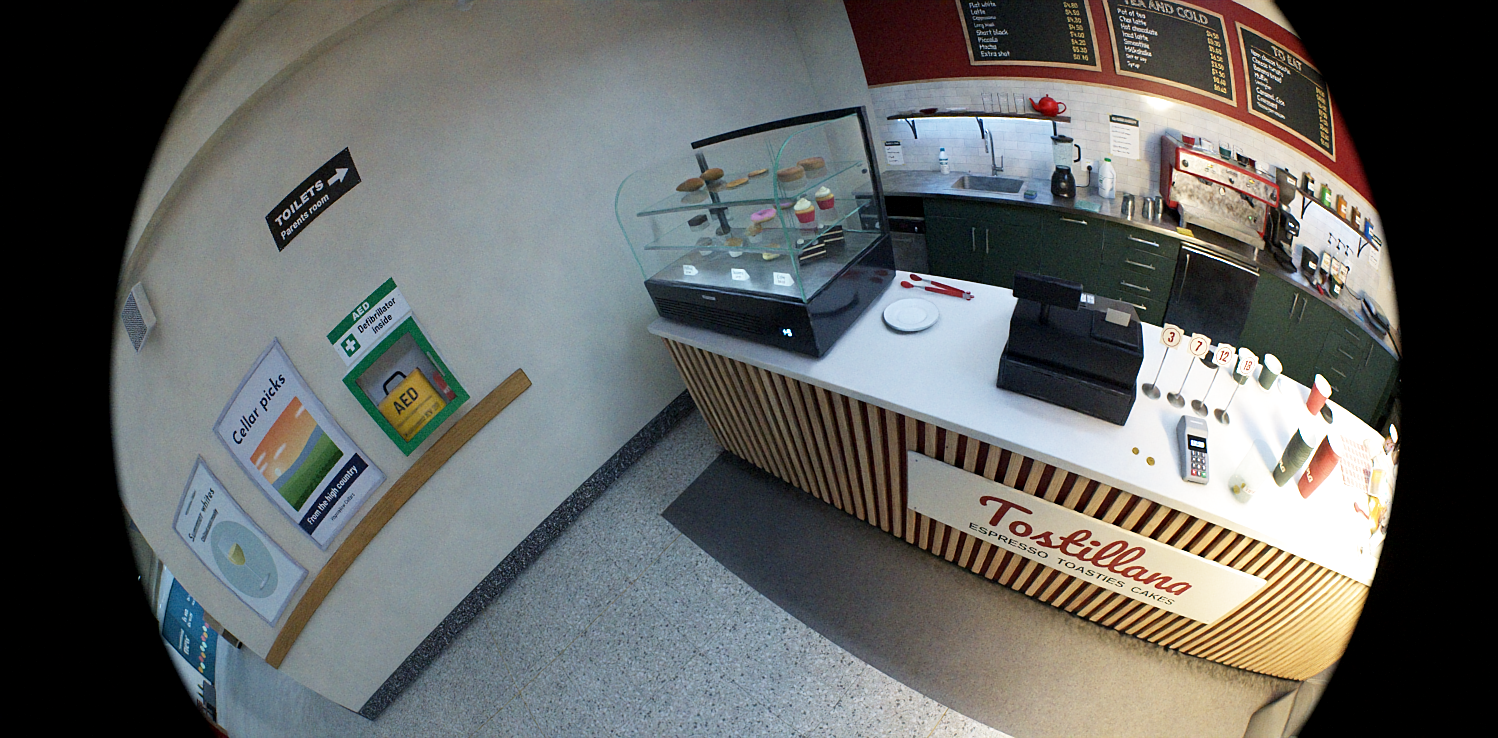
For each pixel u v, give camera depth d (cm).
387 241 114.4
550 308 184.4
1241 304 97.5
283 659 66.0
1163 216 130.2
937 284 129.8
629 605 170.0
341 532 115.0
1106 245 157.7
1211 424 53.7
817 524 179.0
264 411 78.0
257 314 69.4
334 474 111.4
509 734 118.5
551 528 211.8
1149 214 129.8
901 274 144.7
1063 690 84.7
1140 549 62.4
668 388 254.6
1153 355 76.1
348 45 56.4
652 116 188.4
